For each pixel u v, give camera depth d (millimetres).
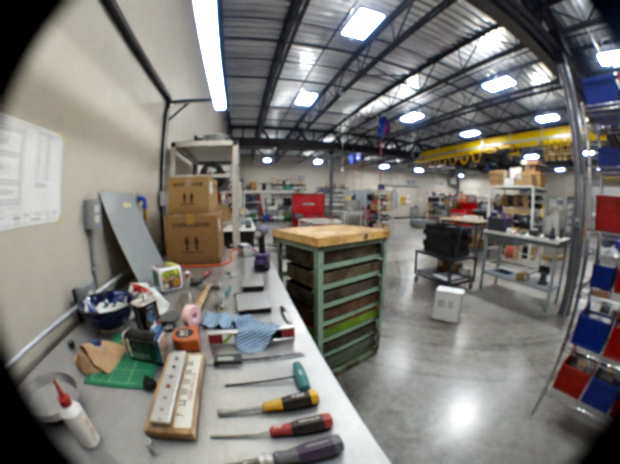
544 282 2356
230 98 6065
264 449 273
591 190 721
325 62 4492
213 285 970
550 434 673
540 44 1819
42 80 290
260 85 5439
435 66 4186
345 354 1735
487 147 7054
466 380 1418
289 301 891
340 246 1538
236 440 282
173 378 368
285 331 621
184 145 1682
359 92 5967
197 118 2801
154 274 885
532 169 3724
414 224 11906
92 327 504
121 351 435
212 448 256
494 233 3026
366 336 1858
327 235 1501
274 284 1076
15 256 279
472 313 2506
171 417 275
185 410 306
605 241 4437
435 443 926
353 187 17177
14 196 276
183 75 1836
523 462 588
